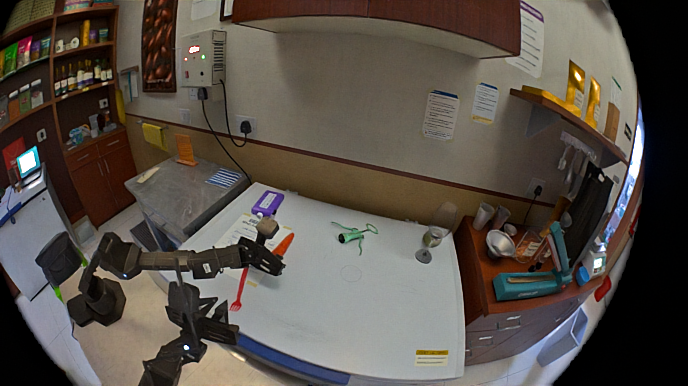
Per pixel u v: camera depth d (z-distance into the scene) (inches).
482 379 14.32
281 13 18.10
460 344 11.24
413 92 25.97
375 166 32.05
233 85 35.97
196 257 14.33
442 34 15.33
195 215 28.50
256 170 41.36
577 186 15.07
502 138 22.51
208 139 43.60
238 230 27.57
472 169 26.09
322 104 31.49
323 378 11.27
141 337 11.30
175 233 30.57
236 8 19.35
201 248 23.42
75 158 39.35
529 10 12.83
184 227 25.81
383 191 33.09
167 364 4.83
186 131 45.86
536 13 12.25
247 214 30.97
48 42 17.86
